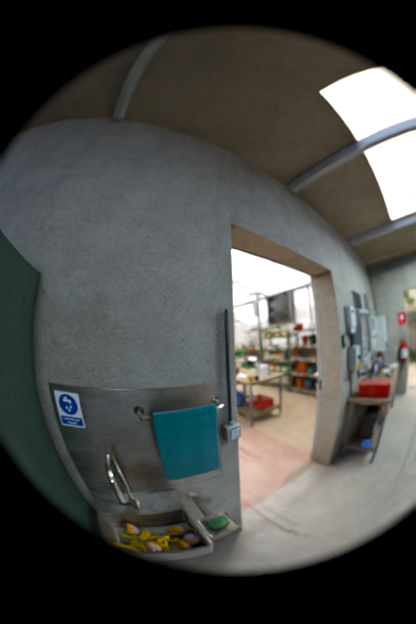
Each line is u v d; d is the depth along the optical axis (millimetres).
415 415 1101
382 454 822
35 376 231
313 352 4114
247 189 1008
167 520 209
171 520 217
